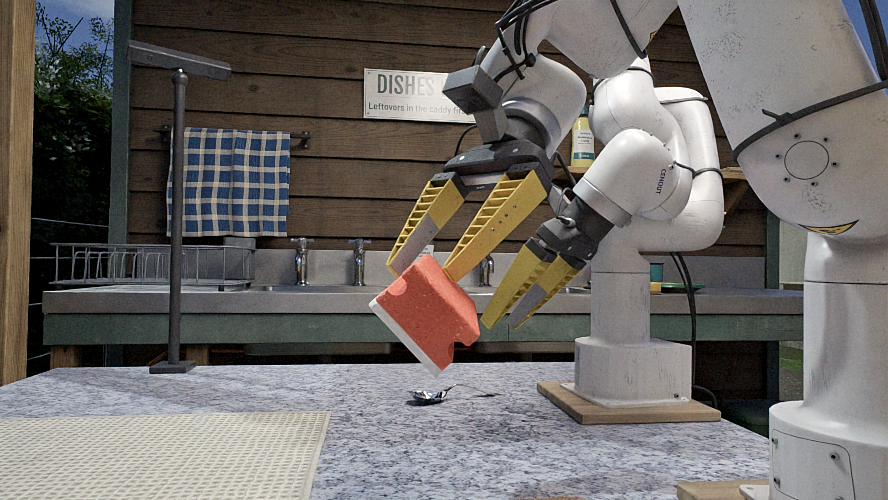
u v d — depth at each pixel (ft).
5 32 3.489
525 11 1.819
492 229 1.587
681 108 2.696
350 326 4.224
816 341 1.290
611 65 1.821
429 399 2.506
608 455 1.885
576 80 1.983
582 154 5.855
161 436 1.996
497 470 1.733
